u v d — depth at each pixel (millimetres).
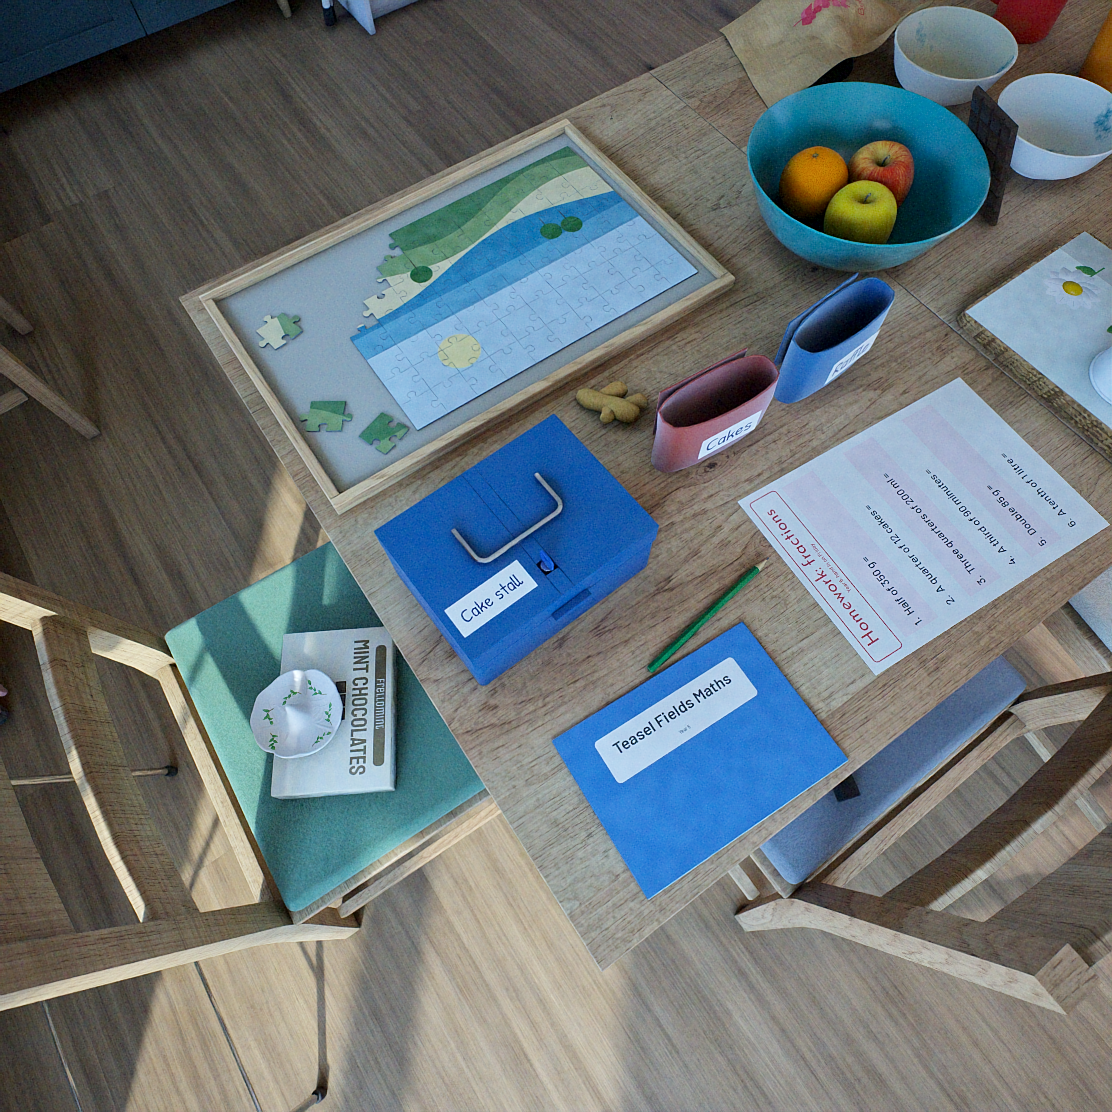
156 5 2085
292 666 942
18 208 2023
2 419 1736
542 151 968
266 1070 1199
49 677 786
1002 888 1285
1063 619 1025
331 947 1270
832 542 737
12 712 1450
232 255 1934
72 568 1574
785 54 1024
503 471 679
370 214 916
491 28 2304
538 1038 1209
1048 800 714
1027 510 747
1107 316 821
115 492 1649
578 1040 1207
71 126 2157
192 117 2162
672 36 2268
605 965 591
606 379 825
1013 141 782
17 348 1823
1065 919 514
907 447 780
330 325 856
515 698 680
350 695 925
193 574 1563
